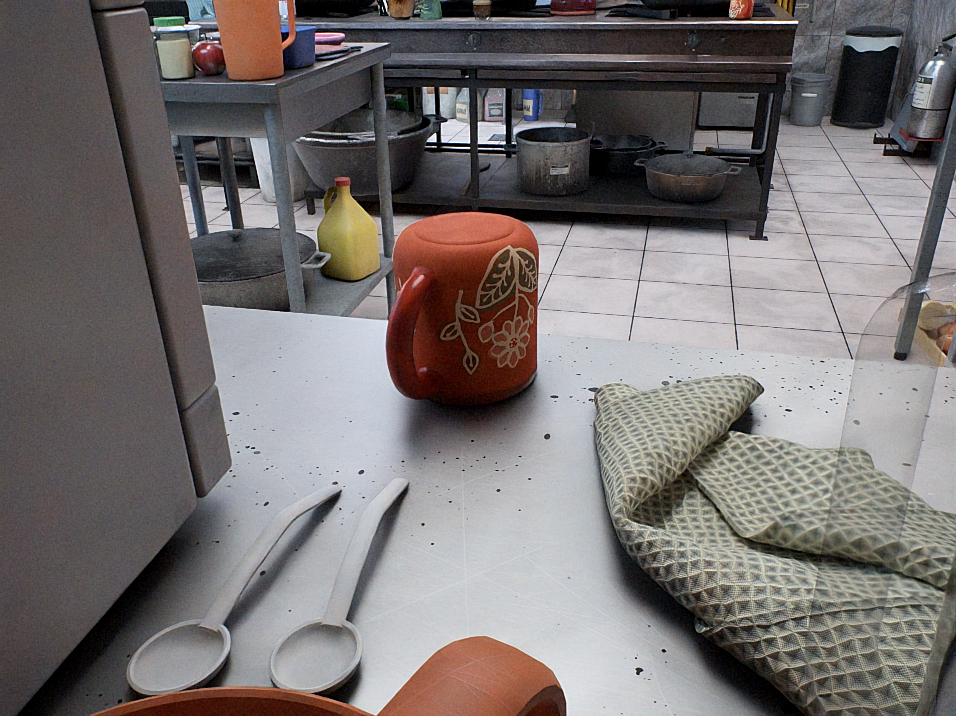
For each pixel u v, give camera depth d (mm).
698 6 3254
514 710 151
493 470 424
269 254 2166
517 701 152
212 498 407
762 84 3135
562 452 437
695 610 317
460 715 147
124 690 303
